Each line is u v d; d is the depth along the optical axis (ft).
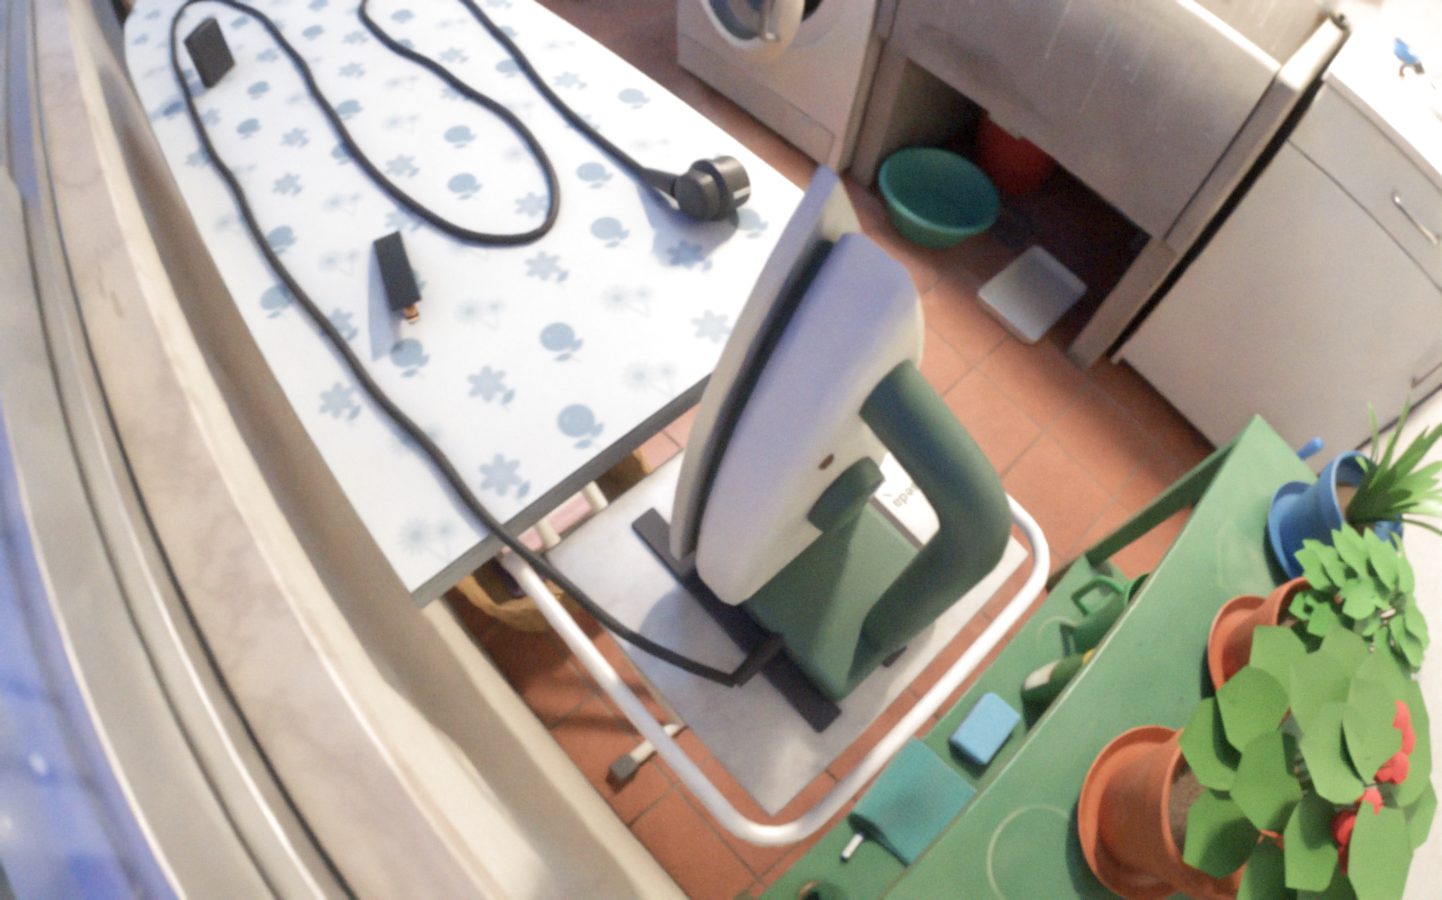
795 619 1.184
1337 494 2.035
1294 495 2.323
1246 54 2.624
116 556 0.760
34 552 0.584
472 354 1.343
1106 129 3.529
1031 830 1.824
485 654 3.685
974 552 0.781
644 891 2.133
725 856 3.477
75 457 0.814
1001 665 3.474
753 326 0.758
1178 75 2.988
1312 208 3.082
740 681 1.143
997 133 5.315
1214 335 4.099
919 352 0.810
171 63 1.801
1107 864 1.745
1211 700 1.275
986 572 0.819
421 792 0.758
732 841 3.514
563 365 1.342
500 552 3.940
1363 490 1.856
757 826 1.100
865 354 0.709
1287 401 3.871
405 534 1.178
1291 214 3.212
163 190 2.487
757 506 0.907
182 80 1.725
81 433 0.831
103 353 0.967
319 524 1.626
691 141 1.638
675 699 1.184
